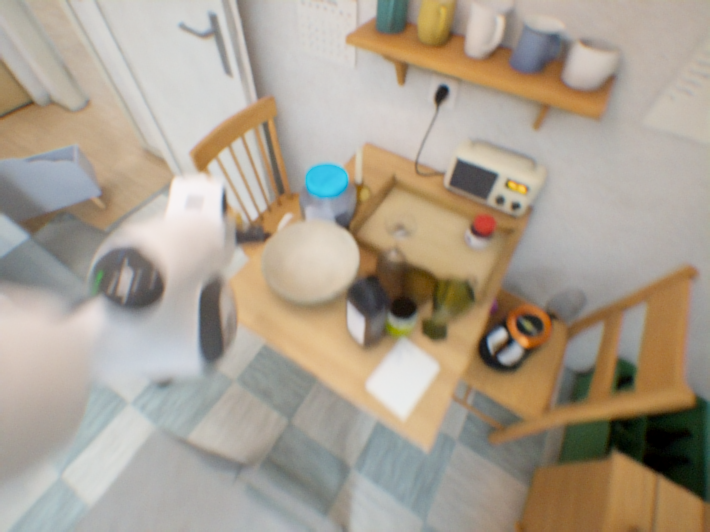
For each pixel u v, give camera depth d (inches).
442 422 54.14
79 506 47.14
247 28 45.98
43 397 6.05
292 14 40.90
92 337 13.55
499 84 27.94
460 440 52.69
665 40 25.65
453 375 29.48
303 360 30.03
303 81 47.15
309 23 40.08
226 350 15.09
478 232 35.61
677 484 44.42
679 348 26.81
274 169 66.26
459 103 37.49
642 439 48.61
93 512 23.18
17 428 5.54
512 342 37.66
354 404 55.48
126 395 55.70
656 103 28.17
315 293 33.61
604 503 32.47
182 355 13.72
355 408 55.13
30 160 72.85
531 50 26.94
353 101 44.96
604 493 33.16
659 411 52.84
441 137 41.64
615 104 30.03
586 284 45.28
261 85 52.11
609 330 36.56
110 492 23.84
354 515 47.08
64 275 52.75
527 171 35.95
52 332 6.77
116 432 52.53
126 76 65.57
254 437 52.45
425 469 50.38
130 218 78.01
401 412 27.53
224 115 52.57
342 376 29.27
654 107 28.41
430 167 45.43
